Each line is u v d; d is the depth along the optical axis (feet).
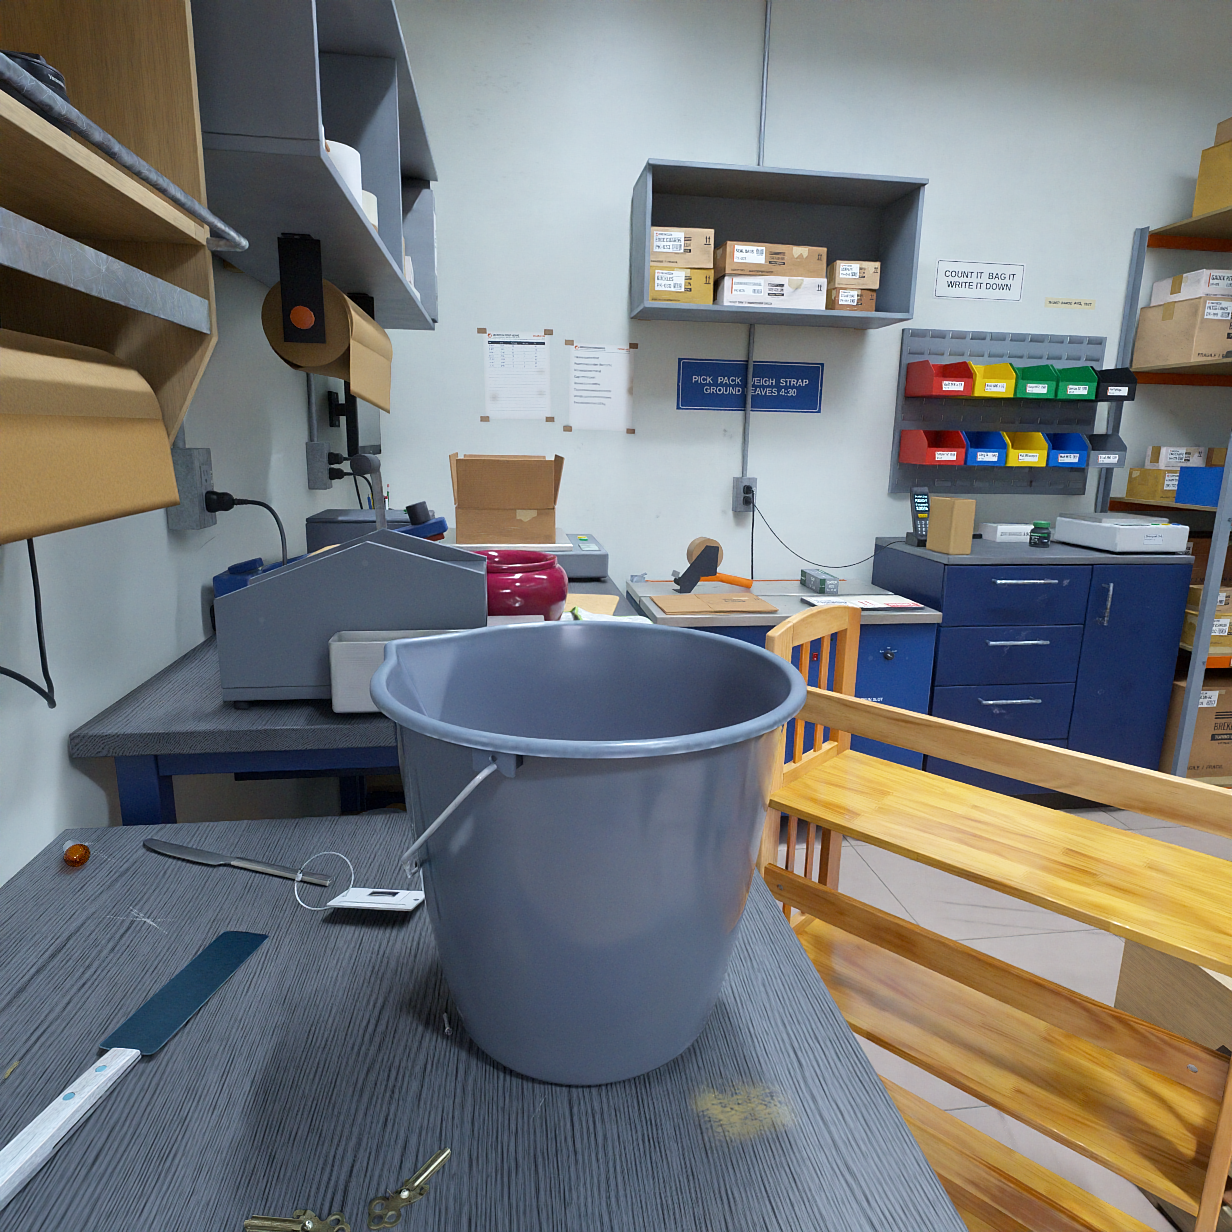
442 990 2.125
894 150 8.775
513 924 1.630
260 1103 1.757
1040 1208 3.419
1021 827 3.777
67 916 2.411
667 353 8.877
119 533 3.454
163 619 3.889
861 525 9.640
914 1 8.482
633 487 9.137
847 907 3.846
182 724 3.084
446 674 2.183
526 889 1.590
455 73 7.996
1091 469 9.928
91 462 2.080
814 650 7.721
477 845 1.602
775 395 9.147
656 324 8.794
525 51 8.046
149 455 2.422
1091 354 9.524
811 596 8.454
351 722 3.142
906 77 8.632
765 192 8.312
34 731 2.815
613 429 8.961
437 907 1.775
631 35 8.156
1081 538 8.903
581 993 1.667
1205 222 8.767
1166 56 8.992
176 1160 1.616
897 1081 5.218
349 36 4.524
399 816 3.081
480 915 1.662
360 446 7.178
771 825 4.133
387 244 4.977
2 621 2.642
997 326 9.365
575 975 1.648
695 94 8.361
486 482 5.981
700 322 8.859
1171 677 8.771
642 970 1.670
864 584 9.229
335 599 3.208
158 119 2.475
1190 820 2.846
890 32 8.512
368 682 3.100
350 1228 1.486
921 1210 1.544
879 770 4.398
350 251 4.185
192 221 2.459
